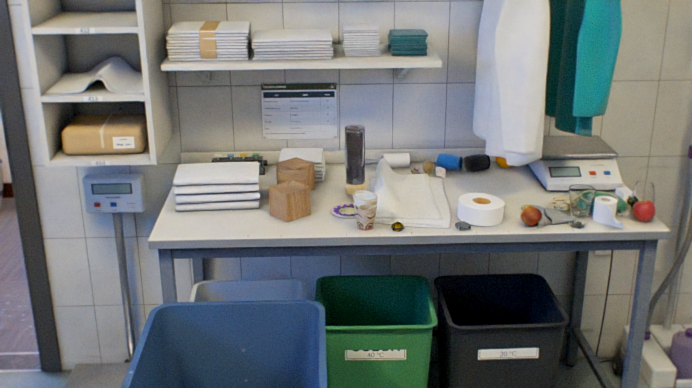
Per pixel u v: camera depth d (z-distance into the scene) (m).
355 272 3.405
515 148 2.667
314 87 3.119
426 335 2.755
